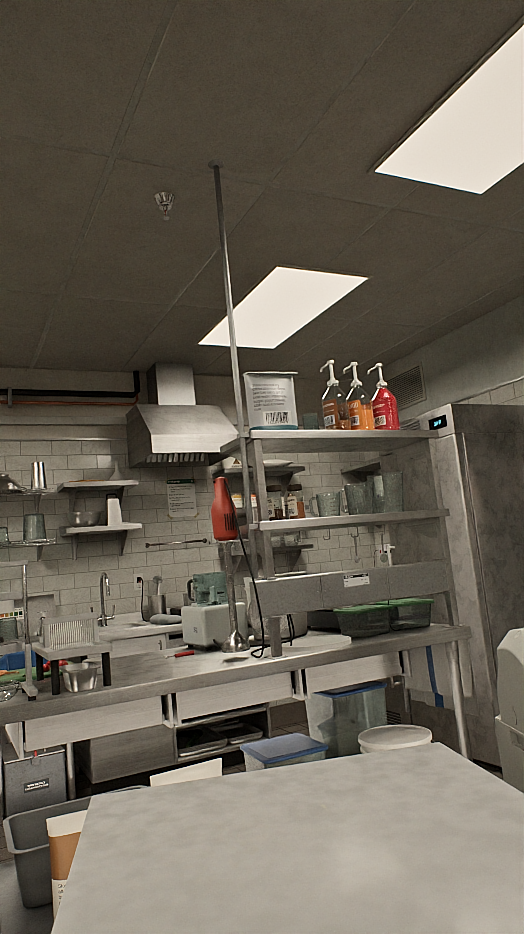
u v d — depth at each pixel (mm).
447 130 2355
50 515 4438
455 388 4638
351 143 2398
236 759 4071
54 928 672
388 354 5046
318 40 1903
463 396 4569
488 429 3791
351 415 2694
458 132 2373
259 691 2378
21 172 2374
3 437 4395
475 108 2250
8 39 1792
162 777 2048
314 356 4909
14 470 4387
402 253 3336
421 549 3949
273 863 768
